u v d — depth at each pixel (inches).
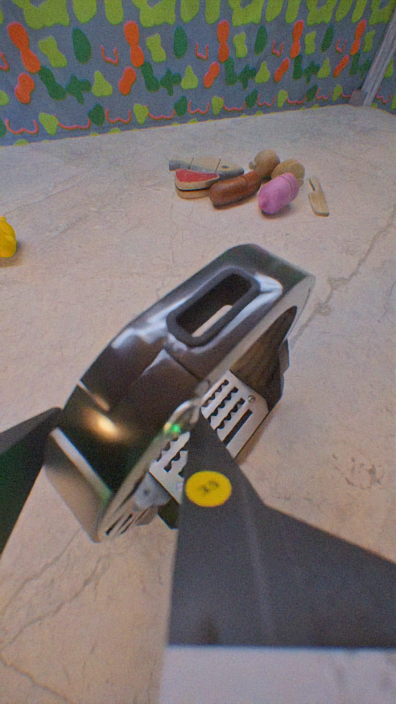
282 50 20.82
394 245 13.56
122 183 15.95
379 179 17.67
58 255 12.05
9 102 16.61
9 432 2.92
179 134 20.56
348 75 24.63
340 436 7.98
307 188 16.55
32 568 6.02
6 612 5.60
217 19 17.81
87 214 13.97
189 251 12.60
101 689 5.07
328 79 24.12
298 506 6.92
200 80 20.03
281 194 13.49
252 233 13.62
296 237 13.59
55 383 8.56
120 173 16.64
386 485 7.28
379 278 12.08
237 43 19.27
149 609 5.72
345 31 21.69
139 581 5.97
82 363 9.01
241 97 22.15
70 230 13.13
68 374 8.76
